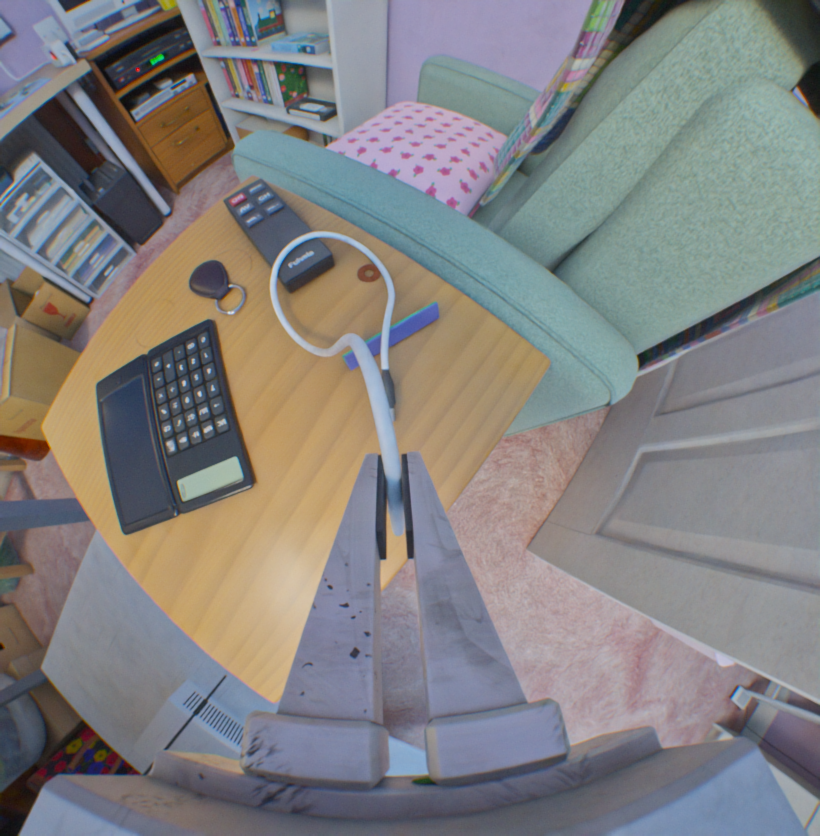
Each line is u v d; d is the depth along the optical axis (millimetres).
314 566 224
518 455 881
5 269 597
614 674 761
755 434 337
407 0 343
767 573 207
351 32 388
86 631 467
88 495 213
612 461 730
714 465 399
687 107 100
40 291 600
